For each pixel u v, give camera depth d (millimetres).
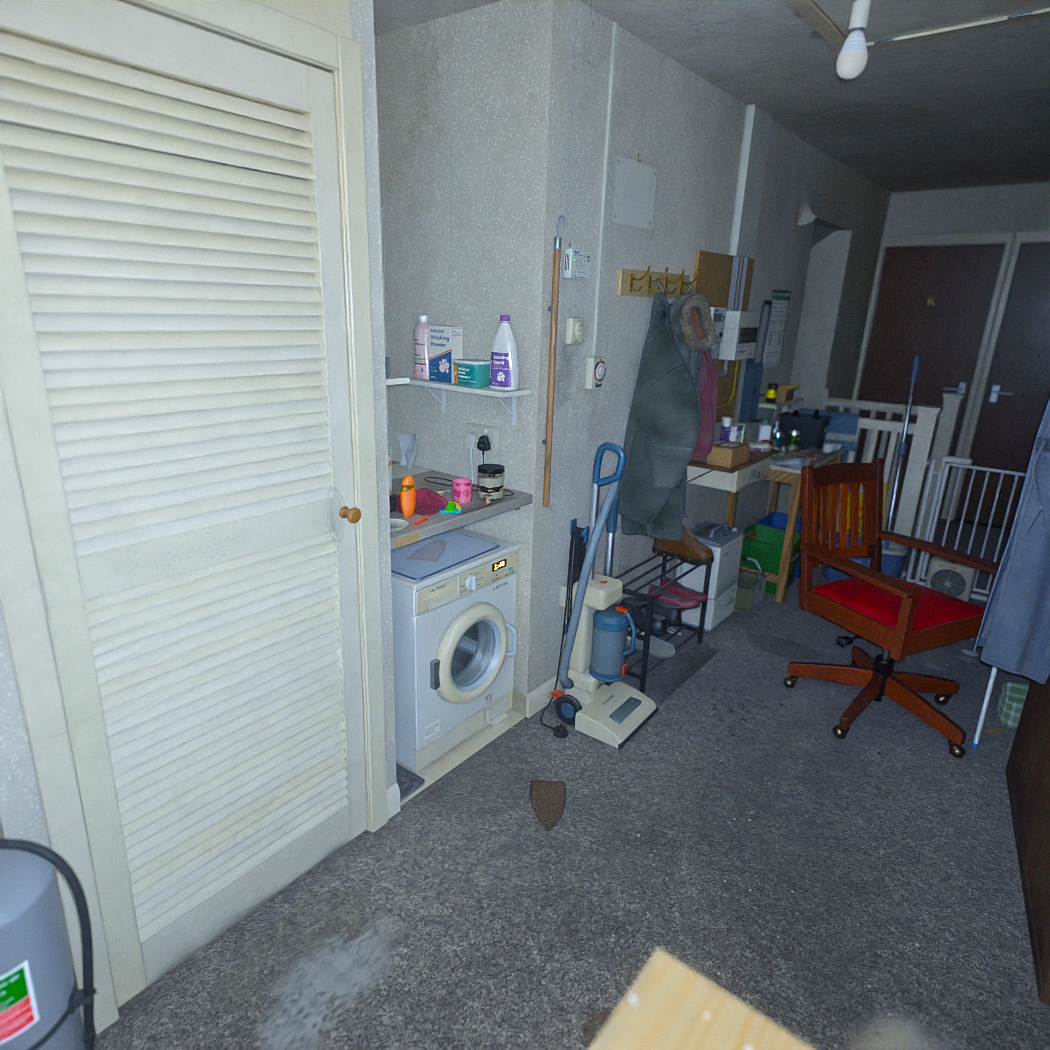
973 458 5318
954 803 2310
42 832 1357
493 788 2289
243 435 1518
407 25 2293
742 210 3165
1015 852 2115
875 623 2496
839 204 4351
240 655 1611
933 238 5126
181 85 1282
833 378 5112
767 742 2586
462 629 2287
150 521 1382
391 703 2062
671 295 2855
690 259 2956
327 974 1656
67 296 1208
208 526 1479
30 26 1085
